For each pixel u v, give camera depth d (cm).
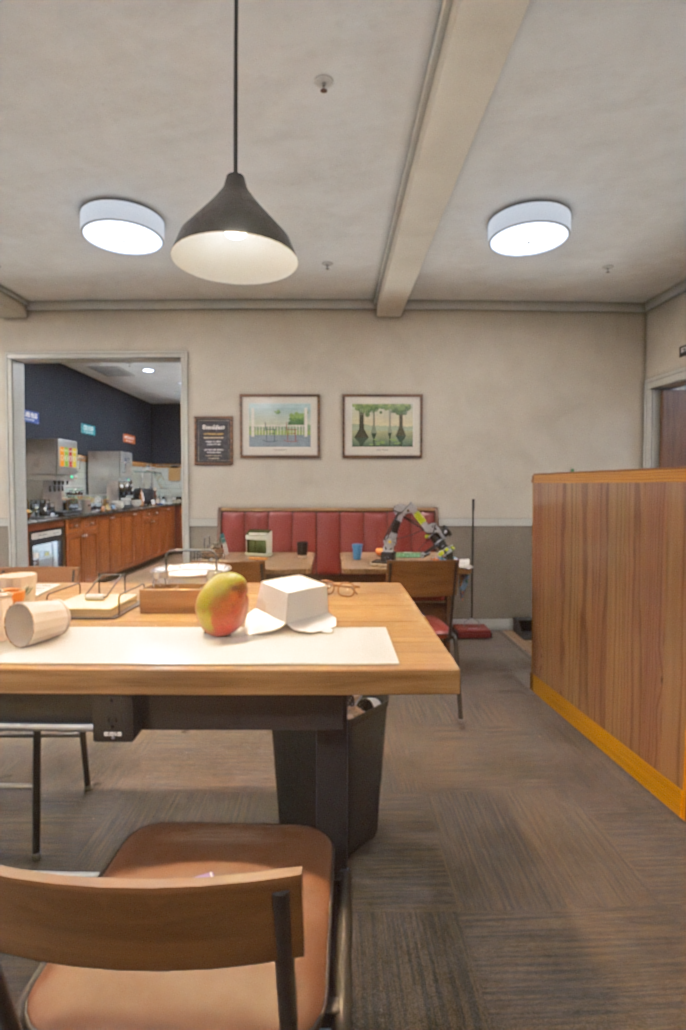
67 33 171.4
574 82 194.0
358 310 437.3
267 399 438.6
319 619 115.6
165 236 320.4
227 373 438.6
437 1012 120.3
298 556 350.1
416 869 167.9
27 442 541.3
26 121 214.6
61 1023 56.3
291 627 109.7
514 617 444.3
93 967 45.7
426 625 118.5
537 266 364.6
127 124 218.1
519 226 282.7
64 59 182.5
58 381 649.7
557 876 163.9
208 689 90.1
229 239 134.4
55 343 436.1
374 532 429.2
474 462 443.7
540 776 222.2
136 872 78.5
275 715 95.4
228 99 204.3
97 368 681.4
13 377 437.4
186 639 106.5
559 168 249.3
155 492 894.5
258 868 78.9
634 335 440.3
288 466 442.4
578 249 336.9
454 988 126.4
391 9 163.9
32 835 170.5
